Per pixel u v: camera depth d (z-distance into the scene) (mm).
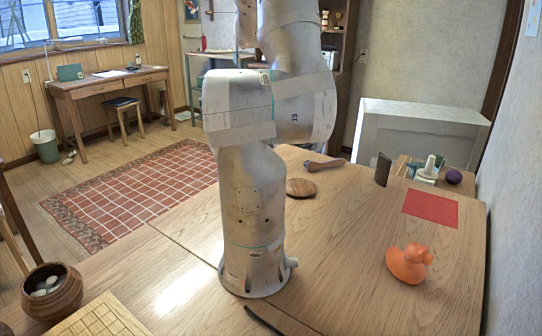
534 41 765
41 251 1616
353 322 509
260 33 446
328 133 433
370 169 1043
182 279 594
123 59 3231
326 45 2494
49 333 400
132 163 2665
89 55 2898
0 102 2320
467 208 825
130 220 1917
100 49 2976
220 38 3363
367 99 1915
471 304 529
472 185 1225
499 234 655
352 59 2515
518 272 446
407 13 2157
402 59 2313
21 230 1144
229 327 500
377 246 689
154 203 2101
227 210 500
